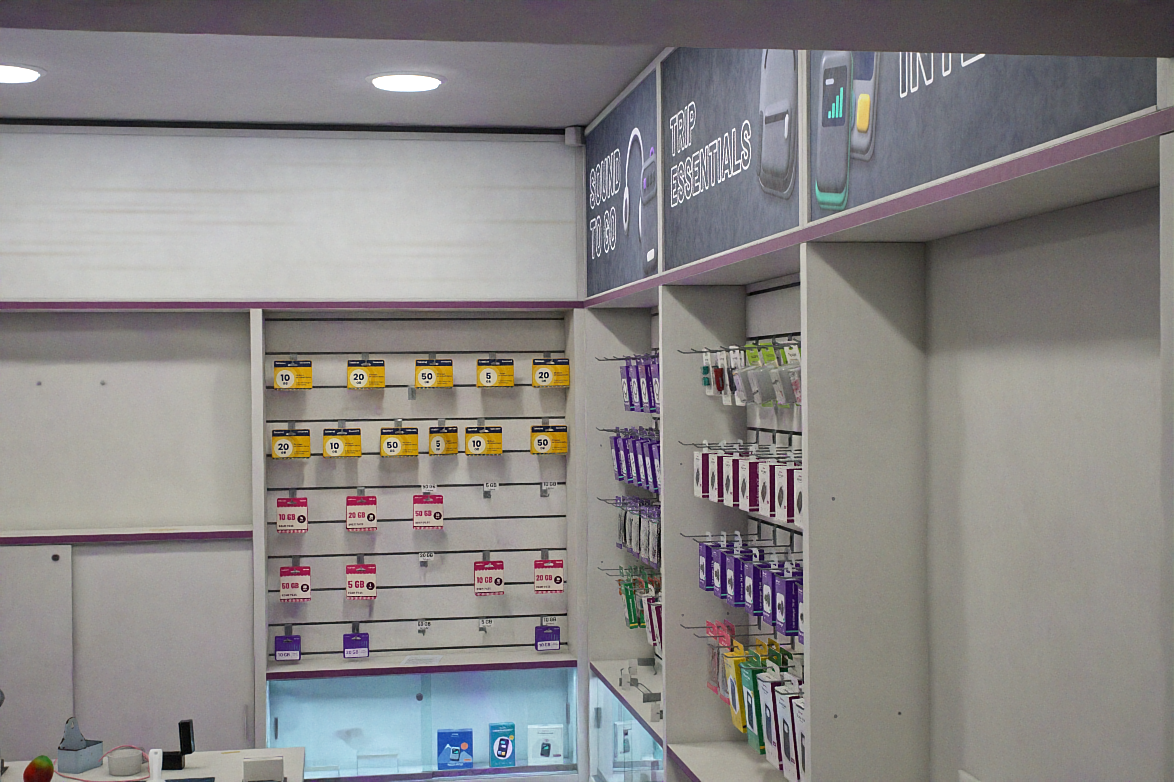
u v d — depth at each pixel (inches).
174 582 199.71
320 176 201.42
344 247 201.99
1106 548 85.95
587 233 205.20
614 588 206.50
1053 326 91.87
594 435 205.88
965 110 83.11
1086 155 69.19
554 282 206.47
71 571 196.97
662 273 157.75
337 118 197.76
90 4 51.94
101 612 198.30
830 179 105.51
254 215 200.12
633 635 206.97
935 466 110.00
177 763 162.39
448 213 204.13
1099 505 86.66
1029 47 60.11
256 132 199.78
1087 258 87.70
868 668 111.12
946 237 107.58
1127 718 83.97
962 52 60.86
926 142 88.55
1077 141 70.00
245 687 201.27
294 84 175.16
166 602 199.58
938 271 109.05
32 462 204.10
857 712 111.02
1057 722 92.04
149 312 206.31
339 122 200.79
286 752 169.52
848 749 110.93
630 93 174.70
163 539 198.45
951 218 95.21
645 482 185.32
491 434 209.72
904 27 56.40
